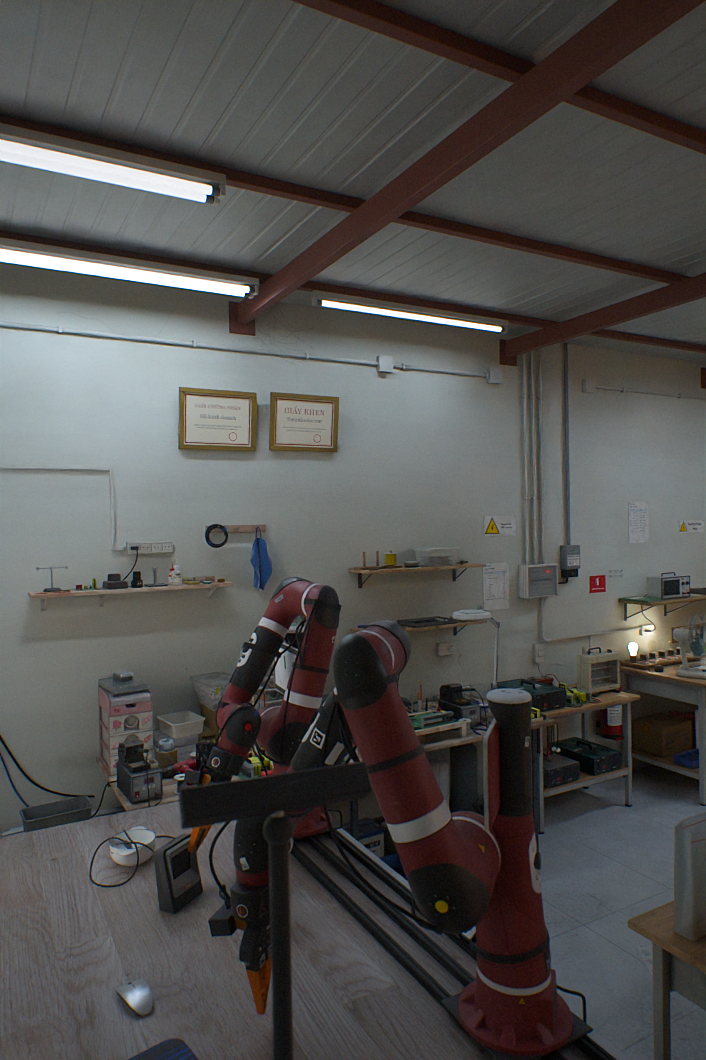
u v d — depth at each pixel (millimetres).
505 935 1282
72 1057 1285
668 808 4412
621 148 2252
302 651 1990
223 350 3597
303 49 1751
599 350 4913
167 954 1588
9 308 3121
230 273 3227
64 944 1633
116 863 2021
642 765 5141
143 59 1777
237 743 1871
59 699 3226
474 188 2504
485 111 1931
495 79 1886
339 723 1263
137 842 1987
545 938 1301
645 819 4258
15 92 1901
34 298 3170
